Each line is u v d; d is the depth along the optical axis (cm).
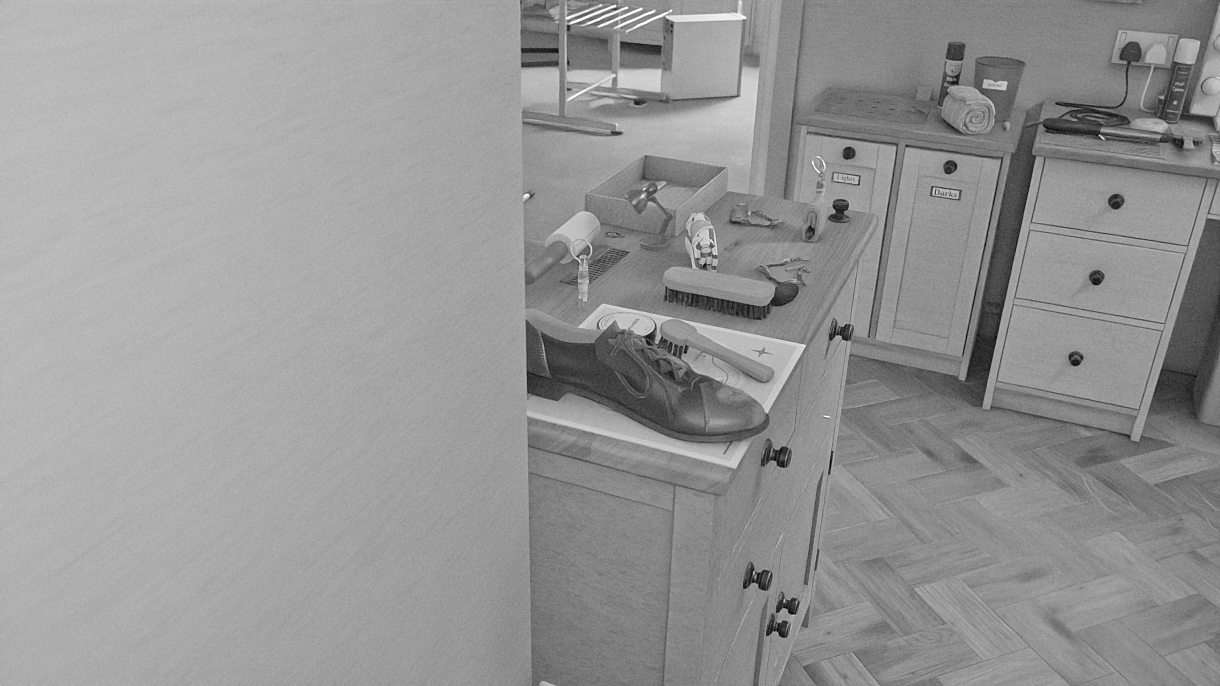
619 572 120.4
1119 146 254.0
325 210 67.6
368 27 67.9
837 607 218.1
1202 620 216.9
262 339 64.4
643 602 120.8
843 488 256.1
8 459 49.2
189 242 57.1
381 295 75.6
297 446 69.9
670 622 119.1
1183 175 246.6
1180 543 239.6
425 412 85.0
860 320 308.5
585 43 713.4
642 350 114.2
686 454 109.1
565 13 506.2
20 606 51.5
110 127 50.7
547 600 127.0
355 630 81.7
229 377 62.3
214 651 66.1
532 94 588.4
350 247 70.9
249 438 65.1
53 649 54.0
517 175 91.7
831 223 170.5
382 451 80.1
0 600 50.3
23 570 51.2
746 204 177.7
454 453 91.2
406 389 81.5
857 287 178.8
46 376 50.2
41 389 50.1
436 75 76.5
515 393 100.5
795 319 138.6
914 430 280.5
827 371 166.2
